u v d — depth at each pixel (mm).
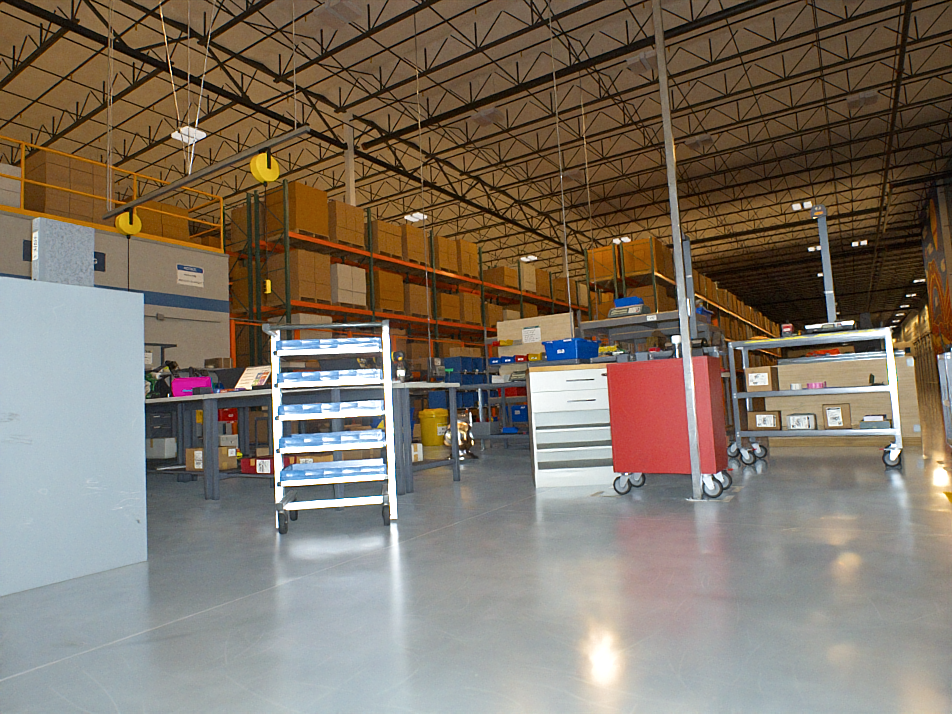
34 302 2549
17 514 2428
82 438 2665
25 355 2504
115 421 2793
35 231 2804
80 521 2627
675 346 4170
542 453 5154
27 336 2516
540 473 4582
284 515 3306
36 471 2500
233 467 5331
